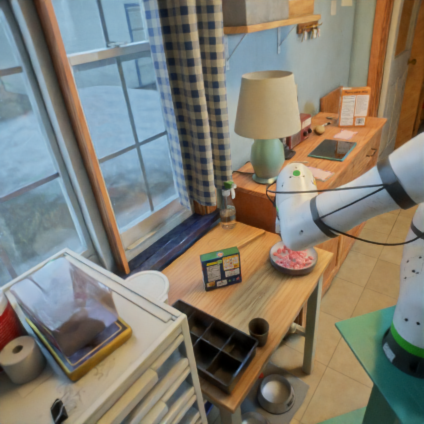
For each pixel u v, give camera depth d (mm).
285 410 1413
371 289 1976
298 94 1919
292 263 1147
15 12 761
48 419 472
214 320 947
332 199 708
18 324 562
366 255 2237
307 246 779
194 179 1210
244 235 1362
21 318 641
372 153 1950
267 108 1179
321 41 2001
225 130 1193
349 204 659
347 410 1402
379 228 2480
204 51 1081
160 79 1004
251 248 1286
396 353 812
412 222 863
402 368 802
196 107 1034
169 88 981
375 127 1871
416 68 3216
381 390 772
